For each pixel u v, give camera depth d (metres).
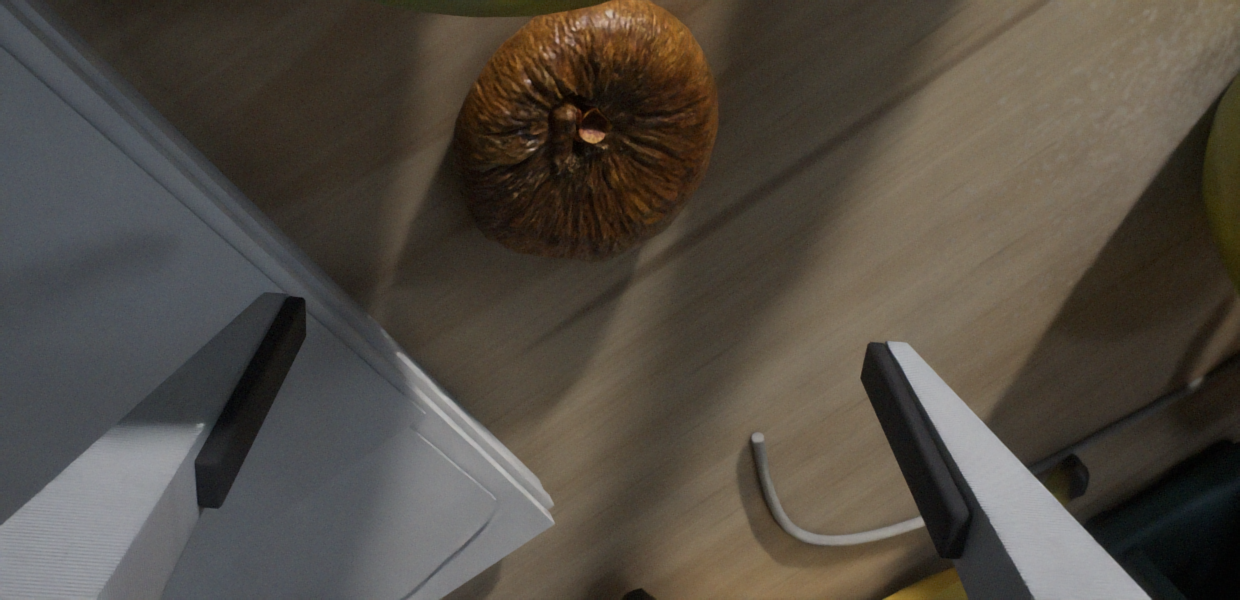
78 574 0.076
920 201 0.253
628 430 0.264
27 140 0.145
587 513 0.280
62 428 0.178
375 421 0.205
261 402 0.105
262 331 0.112
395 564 0.236
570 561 0.291
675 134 0.189
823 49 0.211
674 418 0.268
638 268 0.230
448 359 0.225
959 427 0.107
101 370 0.173
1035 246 0.283
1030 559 0.088
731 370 0.265
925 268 0.270
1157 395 0.369
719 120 0.212
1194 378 0.372
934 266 0.271
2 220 0.151
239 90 0.169
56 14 0.151
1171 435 0.394
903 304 0.276
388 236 0.199
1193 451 0.412
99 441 0.091
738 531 0.316
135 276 0.165
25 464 0.179
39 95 0.142
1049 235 0.282
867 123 0.229
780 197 0.233
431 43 0.177
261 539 0.214
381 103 0.181
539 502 0.250
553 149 0.182
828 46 0.211
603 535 0.289
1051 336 0.316
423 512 0.228
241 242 0.170
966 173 0.253
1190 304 0.337
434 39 0.177
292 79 0.172
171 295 0.170
